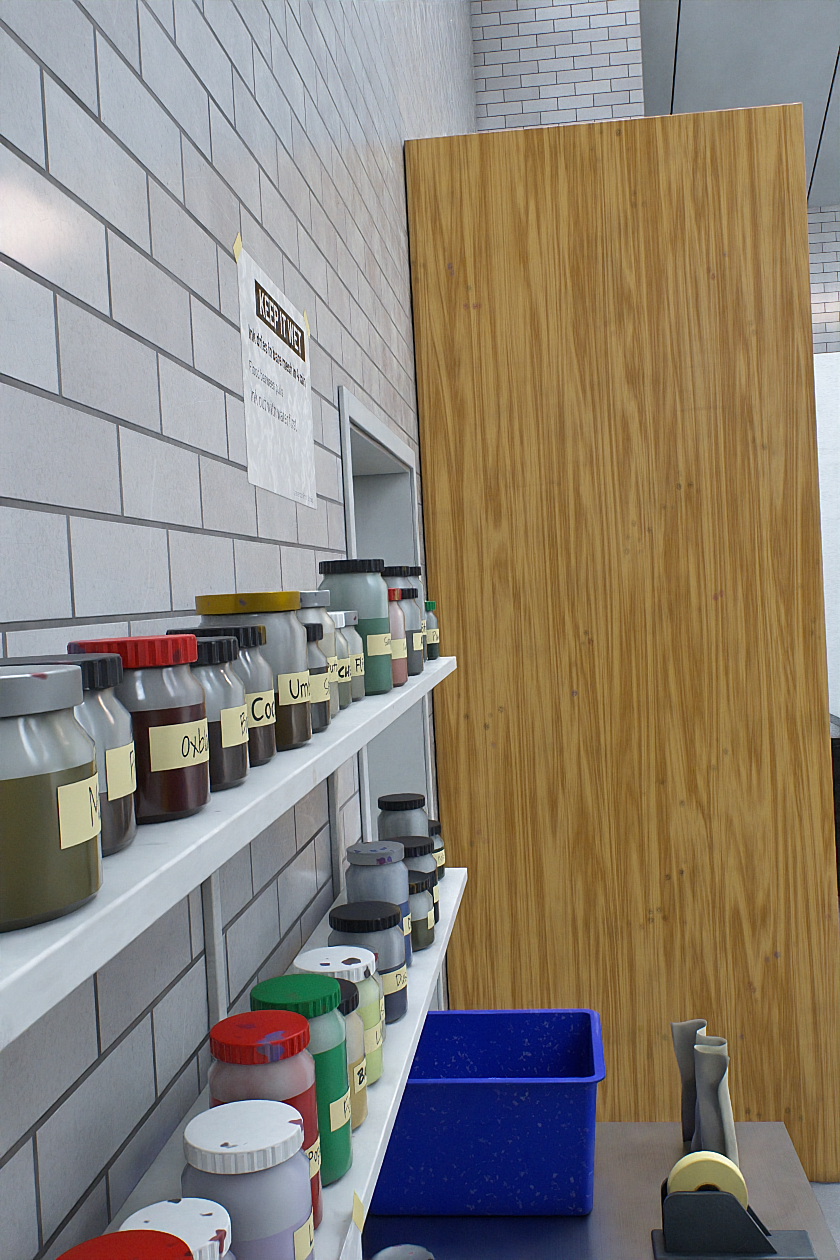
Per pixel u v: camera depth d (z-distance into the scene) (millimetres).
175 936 1111
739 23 8609
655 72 8979
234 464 1402
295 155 1850
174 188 1222
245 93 1546
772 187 3266
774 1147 1887
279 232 1708
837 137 9507
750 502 3297
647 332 3314
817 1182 3330
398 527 3146
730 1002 3342
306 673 877
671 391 3311
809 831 3306
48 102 914
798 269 3265
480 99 7933
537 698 3375
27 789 410
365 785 2141
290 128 1822
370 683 1283
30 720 420
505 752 3390
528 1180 1708
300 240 1856
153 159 1159
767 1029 3334
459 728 3402
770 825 3317
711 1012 3349
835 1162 3324
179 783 603
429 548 3396
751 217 3275
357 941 1264
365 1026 1104
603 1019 3382
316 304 1962
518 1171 1708
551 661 3368
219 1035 857
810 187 9986
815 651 3290
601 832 3367
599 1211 1723
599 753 3361
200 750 617
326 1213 888
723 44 8763
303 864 1660
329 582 1290
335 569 1284
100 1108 918
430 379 3382
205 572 1264
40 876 413
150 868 498
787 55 8842
